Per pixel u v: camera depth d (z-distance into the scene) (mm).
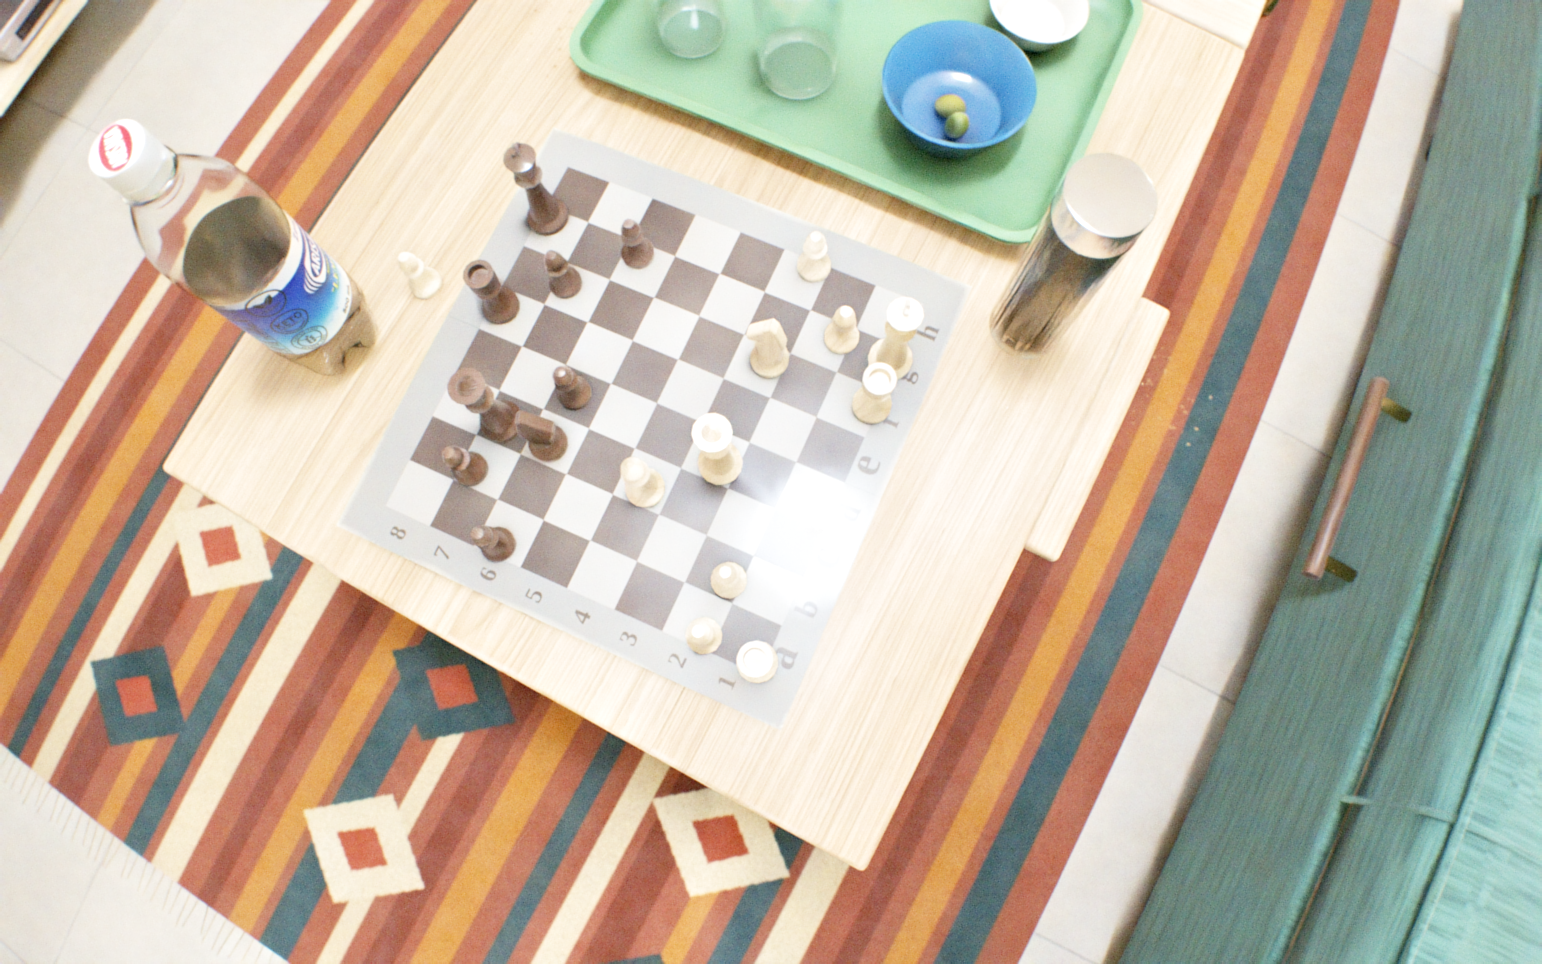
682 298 561
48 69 1129
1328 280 1012
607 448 544
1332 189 1031
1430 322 803
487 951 894
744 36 596
